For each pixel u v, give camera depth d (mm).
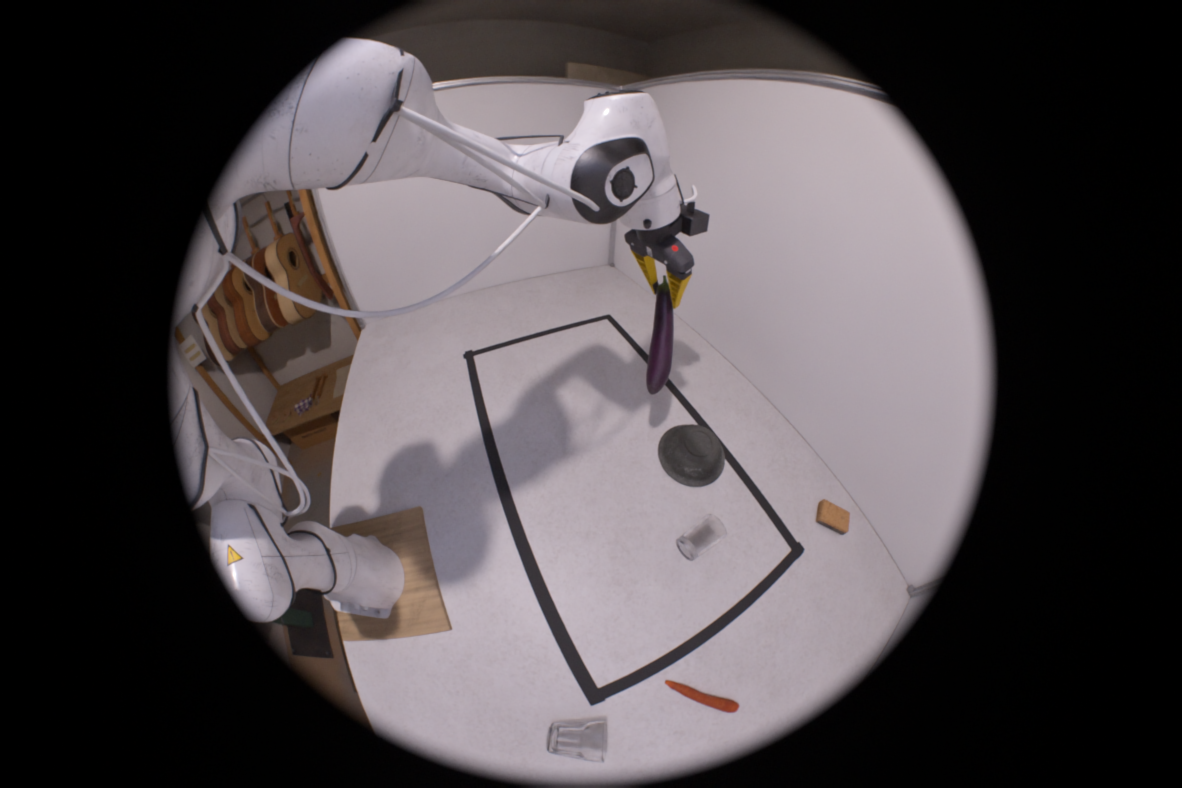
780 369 696
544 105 748
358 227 761
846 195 345
